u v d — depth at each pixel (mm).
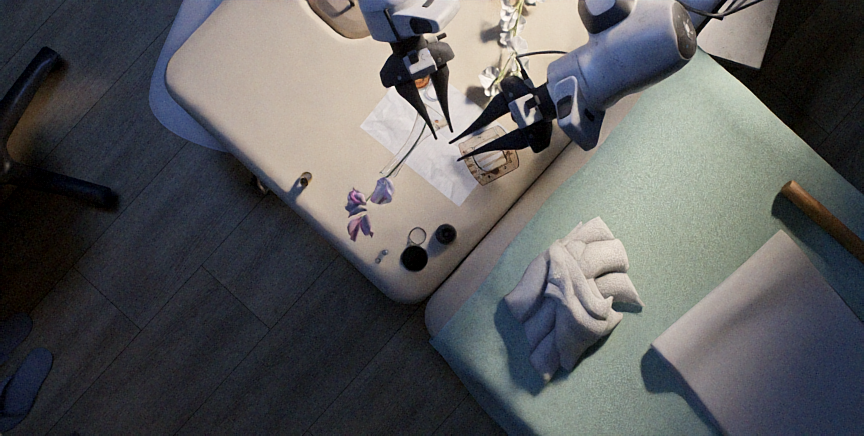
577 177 1467
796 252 1440
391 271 1465
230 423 2070
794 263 1437
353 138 1474
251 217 2088
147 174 2092
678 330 1436
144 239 2086
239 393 2073
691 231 1465
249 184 2091
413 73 1058
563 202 1465
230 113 1475
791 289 1446
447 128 1474
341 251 1479
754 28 1682
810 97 2101
